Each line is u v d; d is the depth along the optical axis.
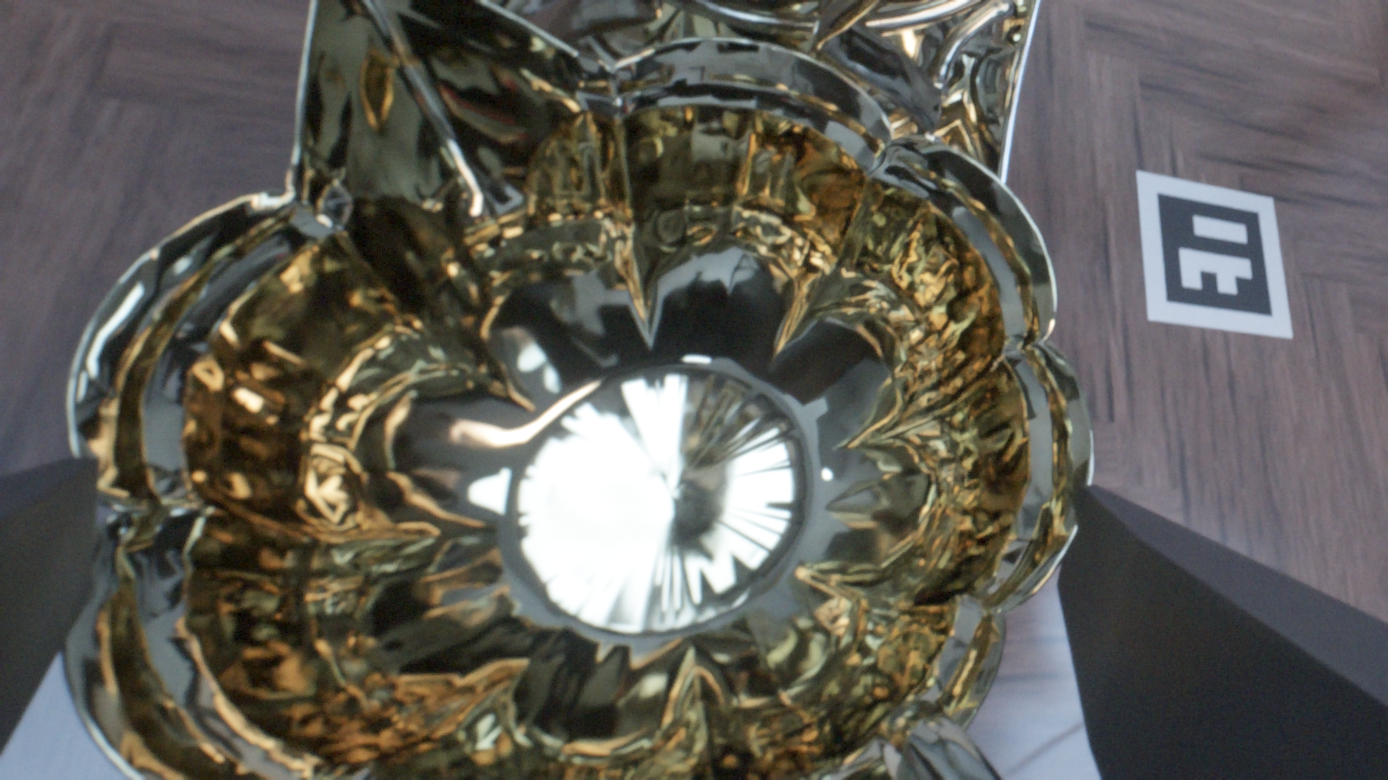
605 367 0.124
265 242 0.092
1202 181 0.530
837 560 0.124
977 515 0.120
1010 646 0.384
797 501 0.127
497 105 0.109
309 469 0.102
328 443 0.104
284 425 0.100
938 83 0.136
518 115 0.110
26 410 0.282
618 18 0.111
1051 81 0.509
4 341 0.286
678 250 0.126
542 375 0.120
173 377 0.086
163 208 0.316
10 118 0.307
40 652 0.071
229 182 0.327
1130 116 0.525
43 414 0.284
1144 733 0.089
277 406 0.099
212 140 0.330
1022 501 0.109
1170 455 0.452
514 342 0.118
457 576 0.110
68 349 0.292
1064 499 0.107
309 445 0.102
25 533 0.067
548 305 0.120
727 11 0.129
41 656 0.071
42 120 0.311
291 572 0.097
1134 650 0.091
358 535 0.104
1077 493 0.106
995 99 0.161
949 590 0.112
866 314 0.131
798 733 0.108
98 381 0.082
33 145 0.307
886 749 0.084
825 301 0.130
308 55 0.095
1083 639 0.099
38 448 0.280
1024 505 0.108
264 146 0.336
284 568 0.096
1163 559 0.089
